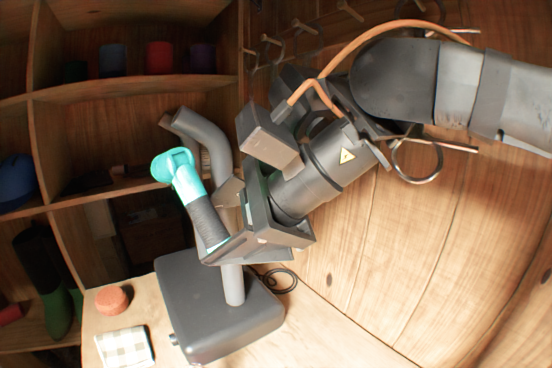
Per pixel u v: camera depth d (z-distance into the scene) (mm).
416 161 280
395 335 335
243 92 659
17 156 390
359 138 170
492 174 187
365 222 378
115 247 1414
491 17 129
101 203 754
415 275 300
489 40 145
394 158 267
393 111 131
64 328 480
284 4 425
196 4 571
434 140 216
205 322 341
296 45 375
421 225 286
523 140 66
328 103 164
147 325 390
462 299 226
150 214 1888
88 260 610
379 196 345
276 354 351
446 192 247
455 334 228
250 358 342
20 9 219
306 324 422
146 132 793
